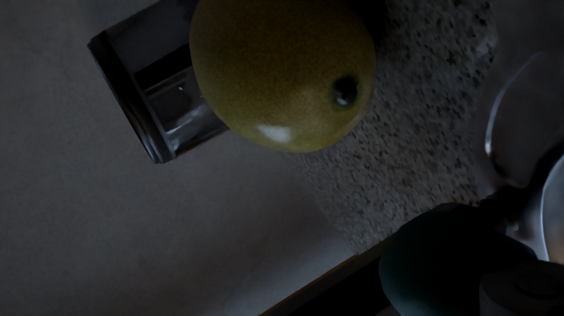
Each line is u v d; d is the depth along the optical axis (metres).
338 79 0.240
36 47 0.534
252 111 0.248
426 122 0.272
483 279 0.097
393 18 0.250
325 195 0.507
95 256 0.764
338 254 1.117
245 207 0.863
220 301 1.006
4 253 0.680
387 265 0.112
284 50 0.236
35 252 0.704
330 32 0.239
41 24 0.522
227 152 0.762
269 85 0.239
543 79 0.139
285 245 0.994
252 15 0.242
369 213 0.421
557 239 0.174
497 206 0.177
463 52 0.217
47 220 0.680
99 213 0.716
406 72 0.264
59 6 0.520
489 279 0.097
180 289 0.918
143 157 0.692
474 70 0.217
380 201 0.386
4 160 0.596
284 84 0.237
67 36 0.542
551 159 0.149
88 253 0.754
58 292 0.774
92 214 0.711
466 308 0.098
